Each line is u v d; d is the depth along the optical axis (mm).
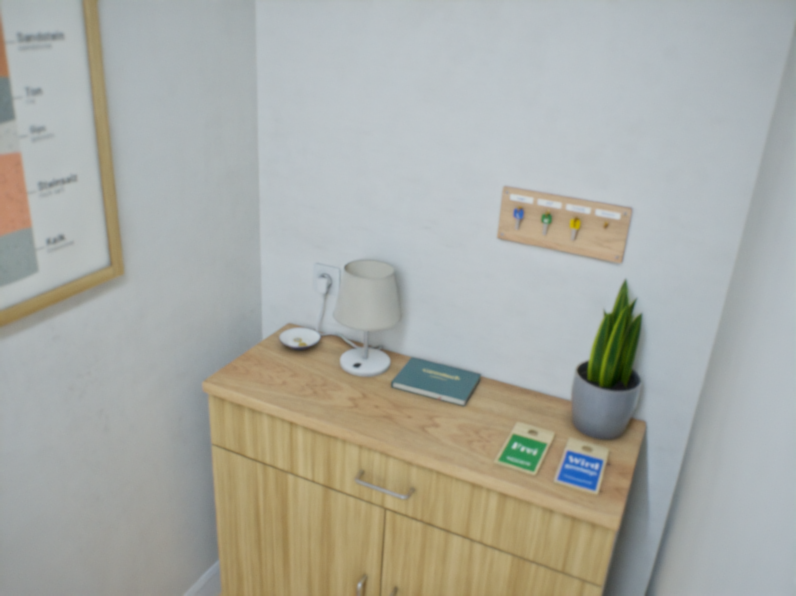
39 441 1420
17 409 1354
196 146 1659
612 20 1411
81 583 1621
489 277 1725
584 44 1450
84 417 1520
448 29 1559
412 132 1680
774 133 1184
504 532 1500
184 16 1529
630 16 1395
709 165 1428
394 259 1823
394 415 1632
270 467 1741
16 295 1282
